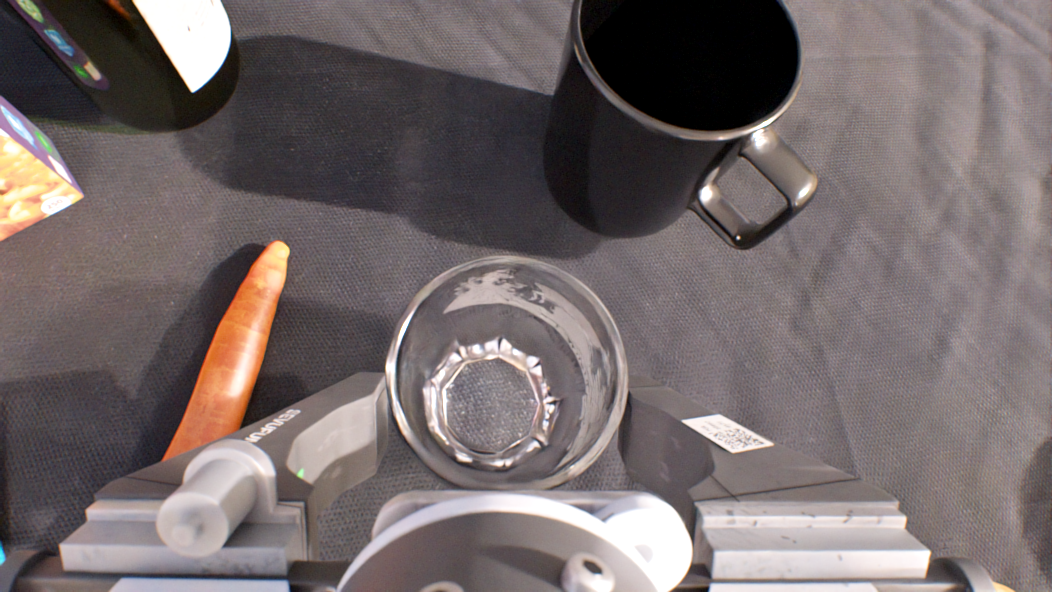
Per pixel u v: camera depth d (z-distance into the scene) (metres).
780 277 0.298
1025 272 0.316
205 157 0.283
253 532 0.109
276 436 0.143
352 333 0.266
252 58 0.302
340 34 0.312
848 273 0.303
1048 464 0.284
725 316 0.288
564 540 0.081
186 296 0.262
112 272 0.262
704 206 0.259
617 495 0.097
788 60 0.217
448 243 0.284
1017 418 0.290
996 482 0.278
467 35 0.321
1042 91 0.357
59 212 0.267
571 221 0.294
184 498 0.097
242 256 0.270
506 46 0.322
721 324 0.287
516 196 0.295
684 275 0.292
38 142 0.254
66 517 0.231
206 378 0.234
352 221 0.281
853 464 0.273
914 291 0.304
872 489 0.123
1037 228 0.326
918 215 0.319
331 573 0.106
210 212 0.275
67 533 0.229
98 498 0.115
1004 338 0.302
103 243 0.265
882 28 0.357
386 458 0.251
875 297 0.301
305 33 0.310
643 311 0.284
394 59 0.311
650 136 0.199
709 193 0.260
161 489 0.117
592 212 0.265
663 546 0.093
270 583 0.103
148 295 0.260
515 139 0.305
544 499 0.090
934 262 0.311
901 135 0.334
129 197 0.273
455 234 0.285
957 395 0.290
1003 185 0.332
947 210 0.322
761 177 0.315
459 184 0.294
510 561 0.074
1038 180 0.336
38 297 0.255
